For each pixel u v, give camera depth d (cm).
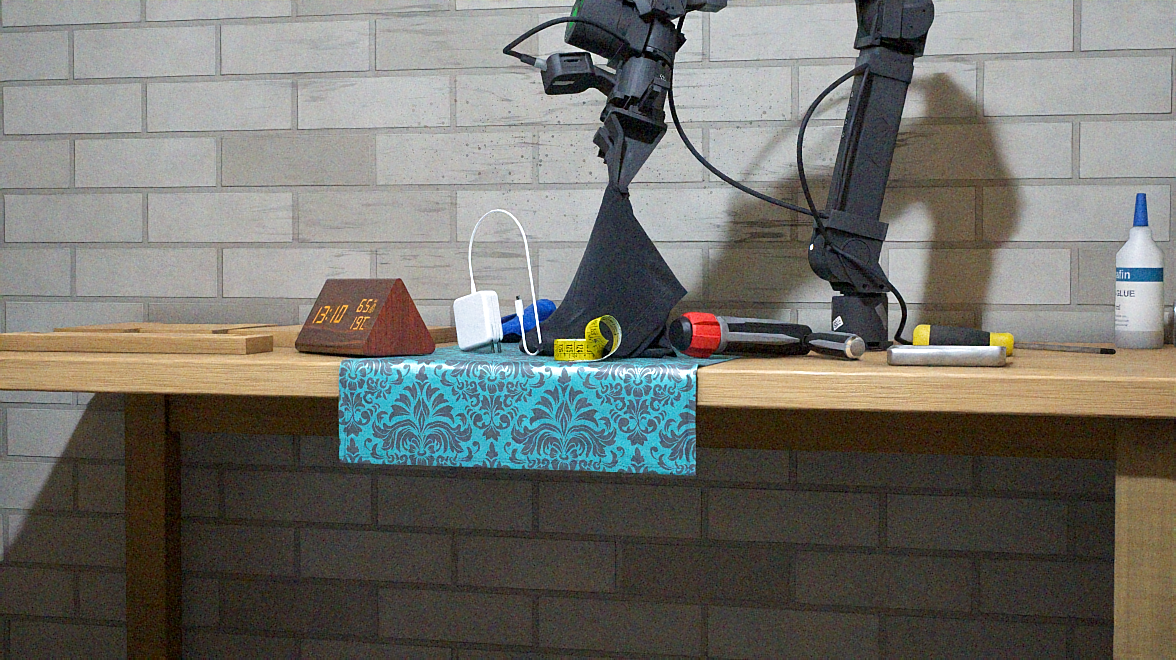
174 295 267.8
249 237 264.2
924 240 238.1
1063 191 233.2
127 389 197.8
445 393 187.3
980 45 235.3
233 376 194.3
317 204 261.1
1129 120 230.7
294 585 264.4
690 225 246.5
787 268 243.2
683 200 246.6
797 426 234.0
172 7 266.1
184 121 266.2
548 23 198.1
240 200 264.3
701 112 245.5
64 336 209.6
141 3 267.4
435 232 256.4
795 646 244.8
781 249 243.3
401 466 259.2
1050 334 234.3
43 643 276.0
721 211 245.3
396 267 258.2
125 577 271.8
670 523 248.8
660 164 247.3
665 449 181.3
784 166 242.7
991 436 227.4
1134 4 230.0
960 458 238.0
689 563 248.3
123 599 272.0
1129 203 231.1
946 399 174.2
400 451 188.9
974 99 235.7
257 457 265.2
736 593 246.7
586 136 249.9
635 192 248.4
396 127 257.4
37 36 272.2
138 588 259.4
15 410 275.7
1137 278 216.6
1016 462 236.1
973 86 235.7
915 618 240.4
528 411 184.9
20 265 274.5
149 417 257.9
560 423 184.1
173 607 260.3
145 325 236.2
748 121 243.8
